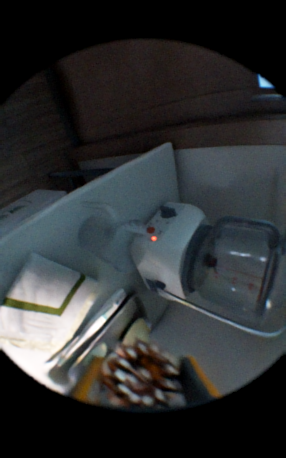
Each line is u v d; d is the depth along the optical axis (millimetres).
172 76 496
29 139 757
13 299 209
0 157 673
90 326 340
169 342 580
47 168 861
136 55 505
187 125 472
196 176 553
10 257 215
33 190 826
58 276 261
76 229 294
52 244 264
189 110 537
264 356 451
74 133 937
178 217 418
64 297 280
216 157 478
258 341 499
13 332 215
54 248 267
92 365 86
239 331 547
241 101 433
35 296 237
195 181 566
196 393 62
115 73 592
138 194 410
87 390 64
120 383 79
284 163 379
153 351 94
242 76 387
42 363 271
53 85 769
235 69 384
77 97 774
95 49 555
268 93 375
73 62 649
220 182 516
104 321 368
